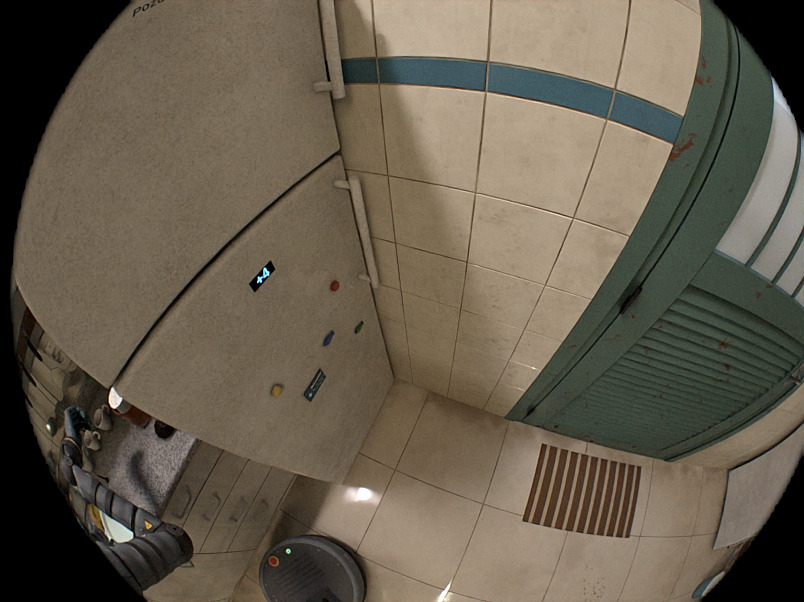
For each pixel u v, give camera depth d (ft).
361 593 2.542
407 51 1.305
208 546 1.979
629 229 1.554
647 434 3.371
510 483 3.961
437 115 1.550
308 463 2.691
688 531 2.761
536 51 1.081
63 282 0.504
